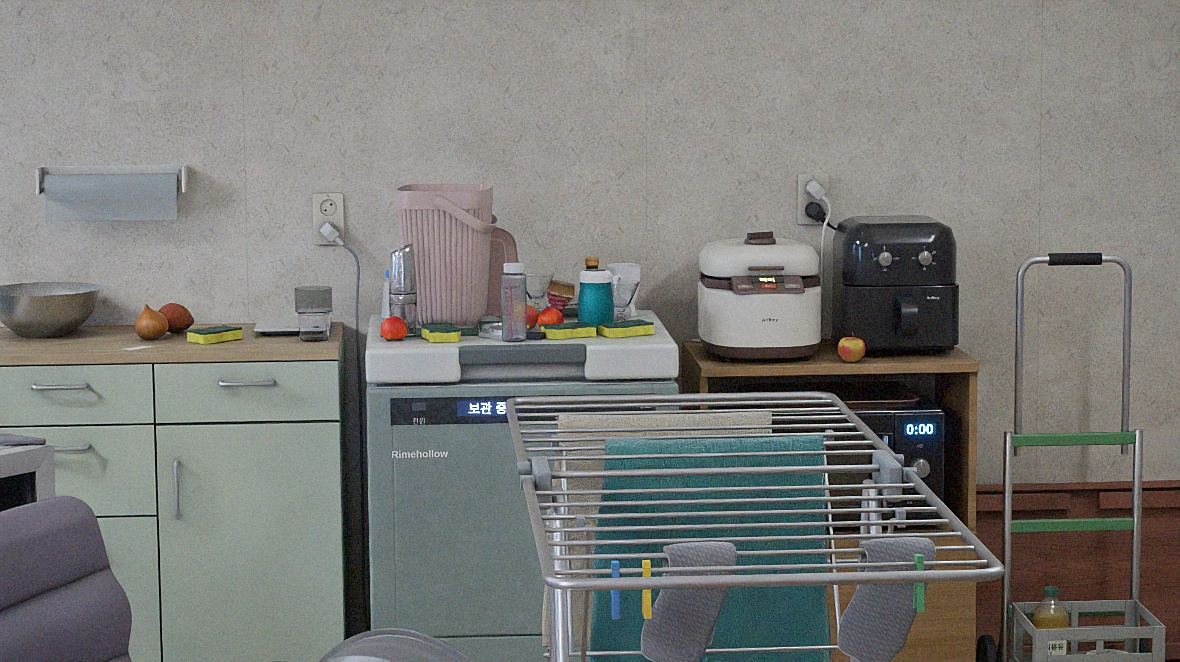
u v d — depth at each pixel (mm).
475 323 6073
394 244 6411
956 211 6488
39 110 6316
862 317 6151
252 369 5961
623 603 4369
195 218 6372
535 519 3786
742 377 6507
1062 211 6504
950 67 6441
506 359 5798
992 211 6493
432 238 6021
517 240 6428
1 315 6141
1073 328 6544
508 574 5864
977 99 6455
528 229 6427
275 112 6352
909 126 6453
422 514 5835
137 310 6392
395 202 6398
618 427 4605
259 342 6075
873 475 4228
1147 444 6594
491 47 6365
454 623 5871
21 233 6351
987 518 6558
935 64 6438
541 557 3561
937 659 6185
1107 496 6546
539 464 4136
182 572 6010
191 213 6370
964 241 6498
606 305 5996
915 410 6143
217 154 6356
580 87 6390
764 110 6426
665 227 6447
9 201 6339
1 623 3351
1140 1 6450
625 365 5817
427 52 6356
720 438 4466
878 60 6428
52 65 6304
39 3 6284
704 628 3569
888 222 6186
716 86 6411
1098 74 6466
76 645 3475
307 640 6049
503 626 5879
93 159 6339
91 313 6219
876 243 6134
